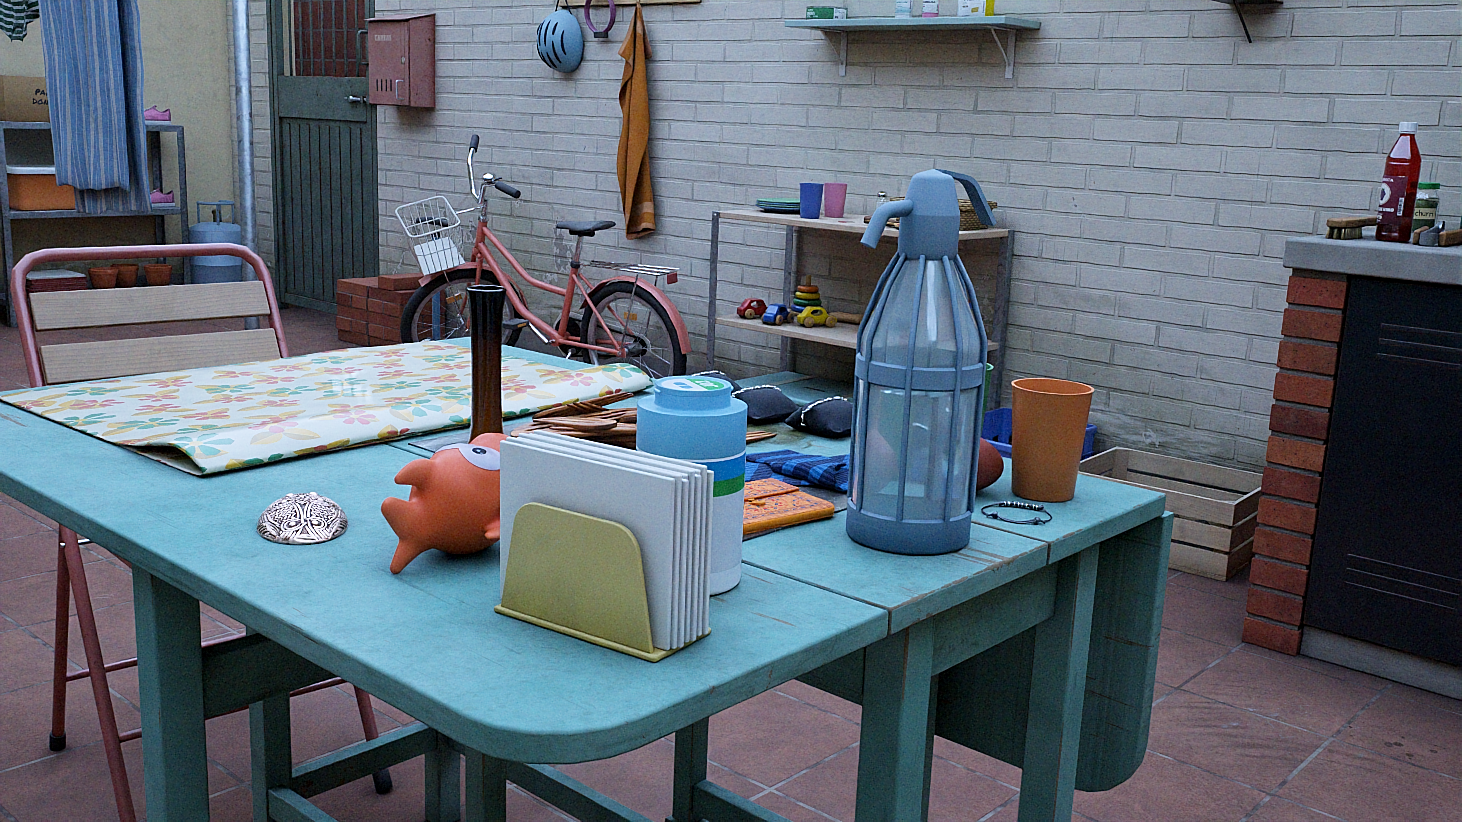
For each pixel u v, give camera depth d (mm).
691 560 856
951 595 1016
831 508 1161
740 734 2387
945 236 1048
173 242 6890
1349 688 2700
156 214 6504
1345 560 2758
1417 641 2685
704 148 4798
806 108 4468
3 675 2502
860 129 4333
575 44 5104
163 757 1109
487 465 1008
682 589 850
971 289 1065
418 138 5931
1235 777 2305
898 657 1045
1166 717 2530
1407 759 2399
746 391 1522
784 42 4493
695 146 4826
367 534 1073
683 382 972
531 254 5519
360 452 1319
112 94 4062
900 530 1070
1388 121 3279
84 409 1429
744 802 1673
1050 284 3951
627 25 4974
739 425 951
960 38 4043
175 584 999
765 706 2505
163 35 6670
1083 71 3793
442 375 1688
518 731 752
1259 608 2889
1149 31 3649
